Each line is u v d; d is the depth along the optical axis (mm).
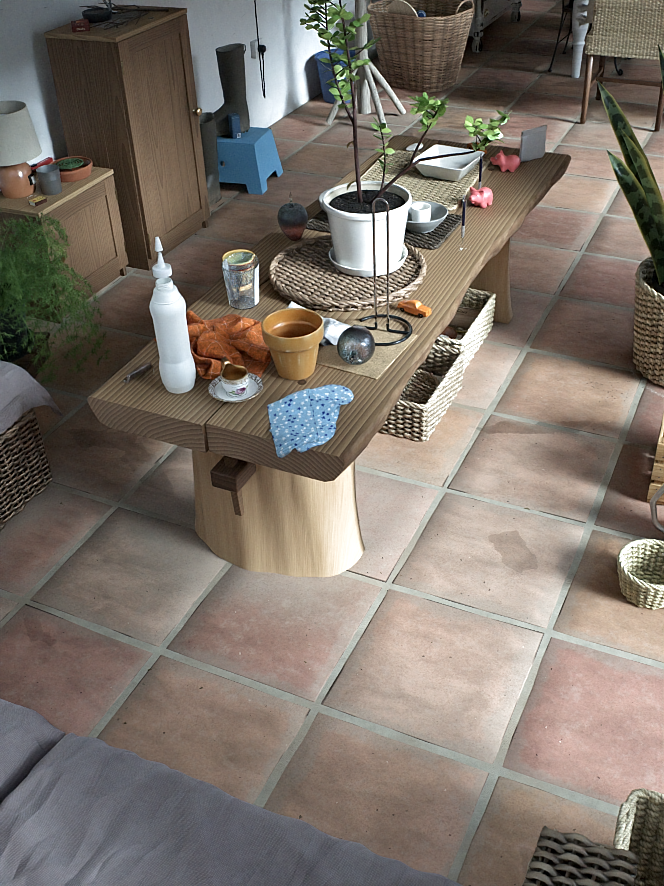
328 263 2686
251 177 4555
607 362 3260
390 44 5712
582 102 5176
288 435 2045
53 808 1477
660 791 1939
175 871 1385
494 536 2581
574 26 5759
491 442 2920
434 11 5899
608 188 4489
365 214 2480
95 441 3006
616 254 3923
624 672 2191
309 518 2377
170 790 1497
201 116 4364
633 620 2318
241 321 2411
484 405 3081
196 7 4510
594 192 4456
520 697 2149
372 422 2094
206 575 2505
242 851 1411
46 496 2795
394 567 2502
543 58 6336
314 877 1368
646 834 1711
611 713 2101
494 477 2783
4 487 2630
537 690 2161
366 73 5186
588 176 4618
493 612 2359
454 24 5690
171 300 2078
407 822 1910
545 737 2059
